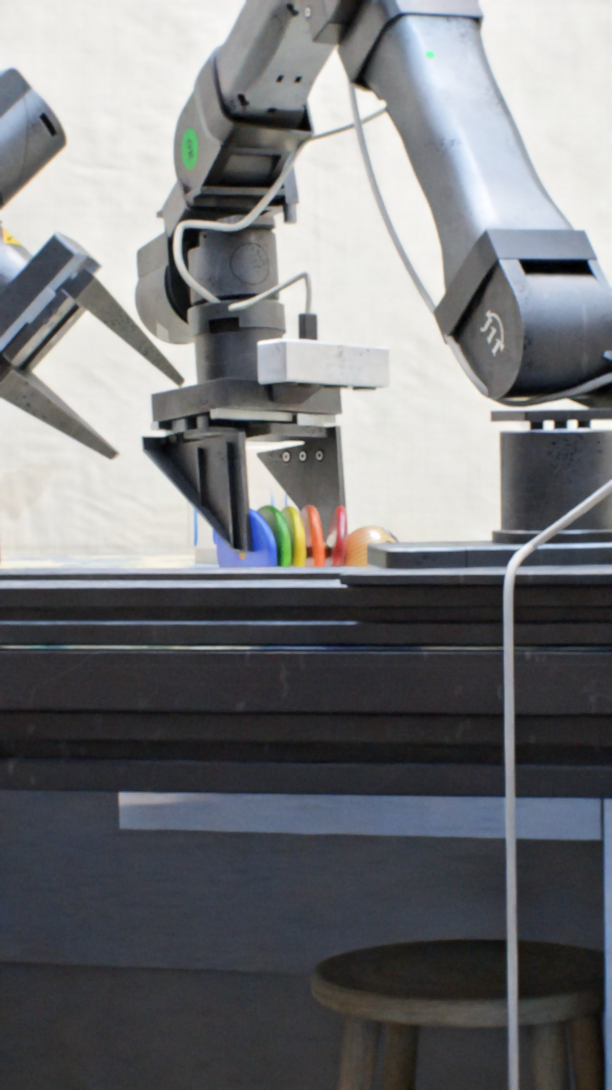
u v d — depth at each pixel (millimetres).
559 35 2261
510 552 1361
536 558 1363
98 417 2363
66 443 2367
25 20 2358
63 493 2369
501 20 2274
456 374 2298
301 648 1344
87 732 1378
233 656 1349
